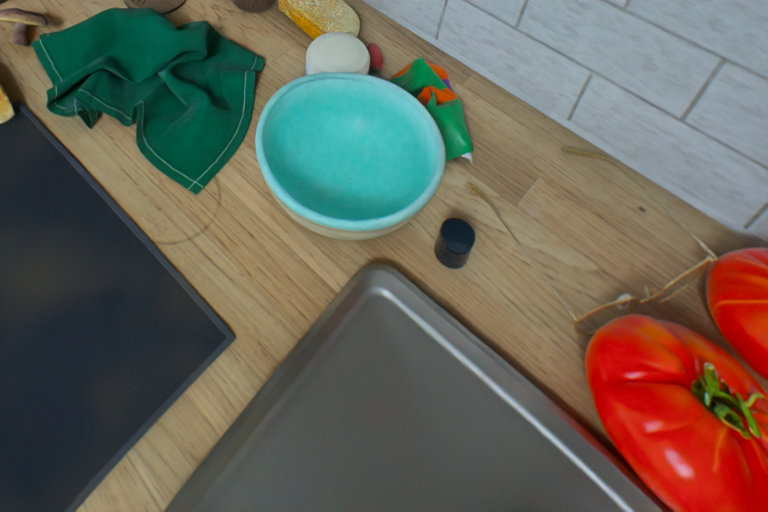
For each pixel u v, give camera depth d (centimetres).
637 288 53.7
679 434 41.6
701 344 45.6
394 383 47.7
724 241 57.0
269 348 49.2
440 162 52.5
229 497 42.8
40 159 59.9
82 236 54.7
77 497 42.6
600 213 58.3
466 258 53.5
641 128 59.6
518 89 67.6
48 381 47.0
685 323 52.0
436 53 71.7
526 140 63.7
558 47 61.7
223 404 46.5
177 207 57.2
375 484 43.5
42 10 74.7
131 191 58.2
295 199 55.2
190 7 75.9
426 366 48.6
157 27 65.9
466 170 60.9
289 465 44.1
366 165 59.4
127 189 58.4
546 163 61.9
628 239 56.7
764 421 42.9
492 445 45.4
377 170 58.9
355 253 54.7
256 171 60.0
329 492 43.2
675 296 53.4
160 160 60.3
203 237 55.3
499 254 55.2
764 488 41.1
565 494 43.9
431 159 54.9
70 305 50.7
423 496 43.3
